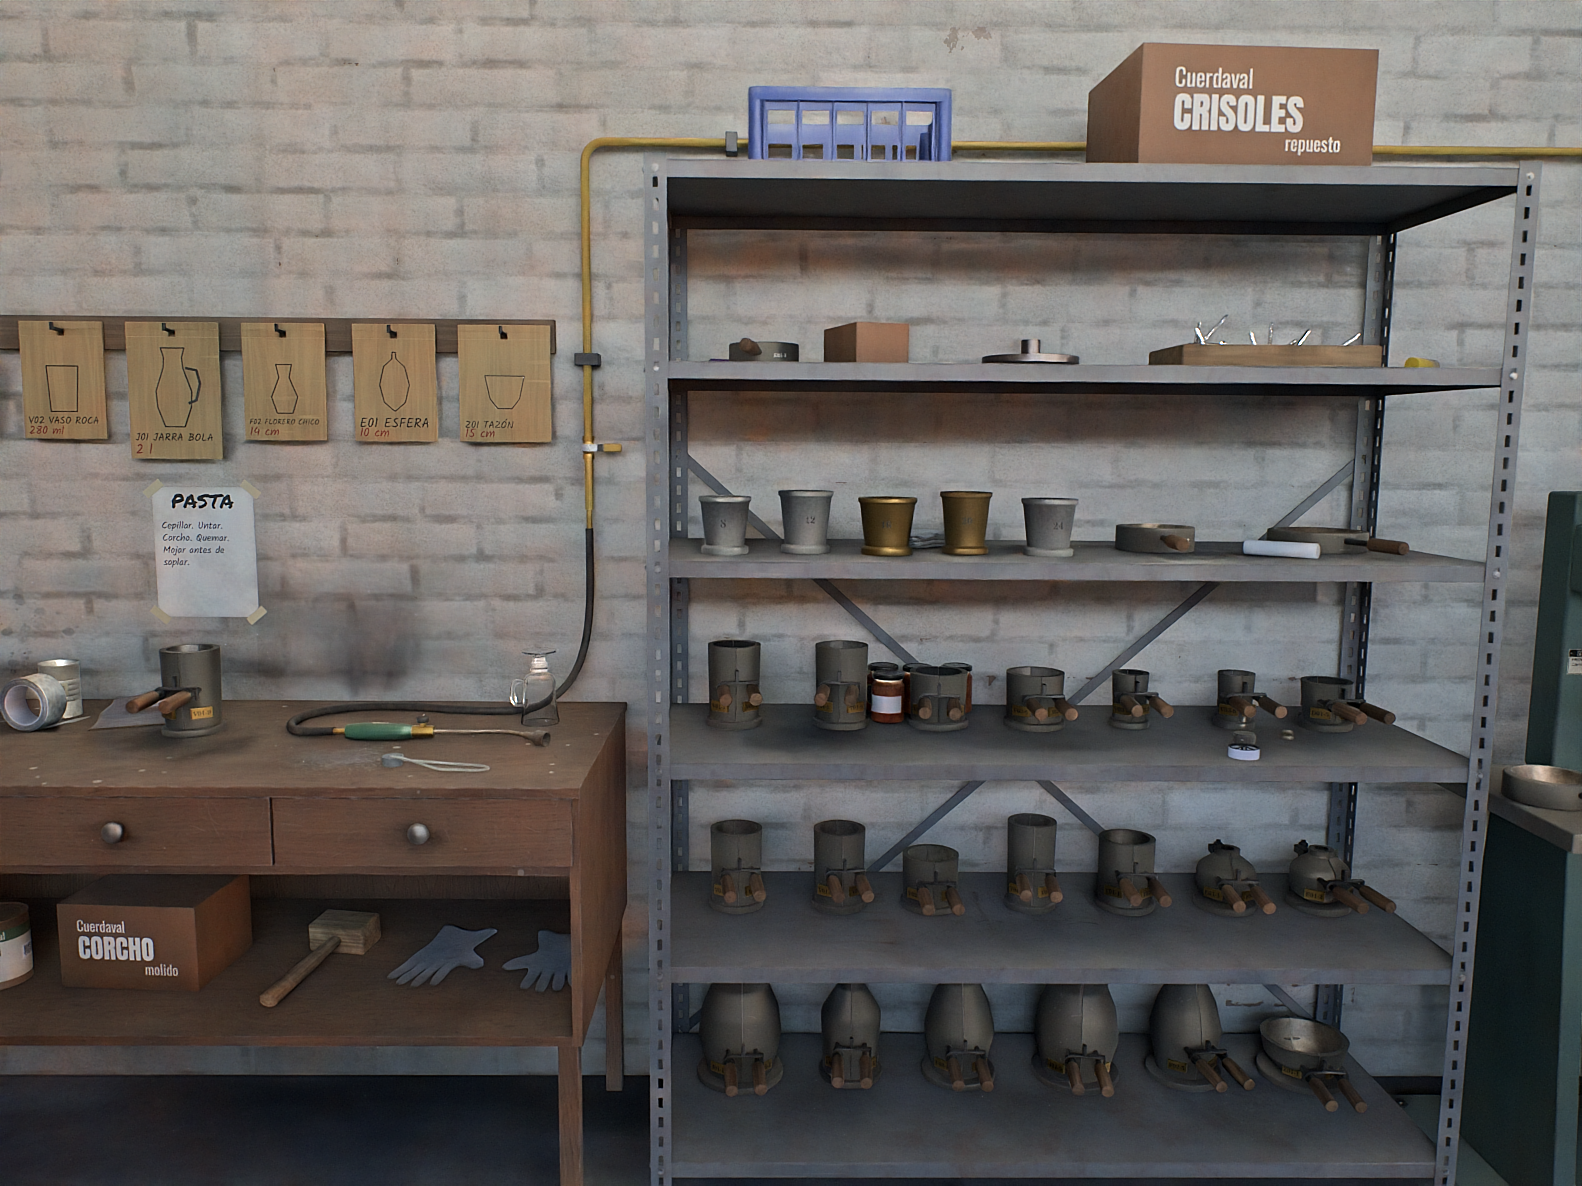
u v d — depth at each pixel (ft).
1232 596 8.609
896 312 8.320
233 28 8.030
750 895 7.961
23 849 6.475
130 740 7.392
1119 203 7.614
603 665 8.619
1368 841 8.856
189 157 8.131
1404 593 8.619
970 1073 8.175
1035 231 8.173
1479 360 8.413
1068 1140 7.558
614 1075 8.809
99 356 8.141
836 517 8.512
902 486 8.491
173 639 8.568
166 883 7.538
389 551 8.498
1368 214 7.912
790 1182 7.751
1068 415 8.444
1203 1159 7.368
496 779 6.605
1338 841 8.850
